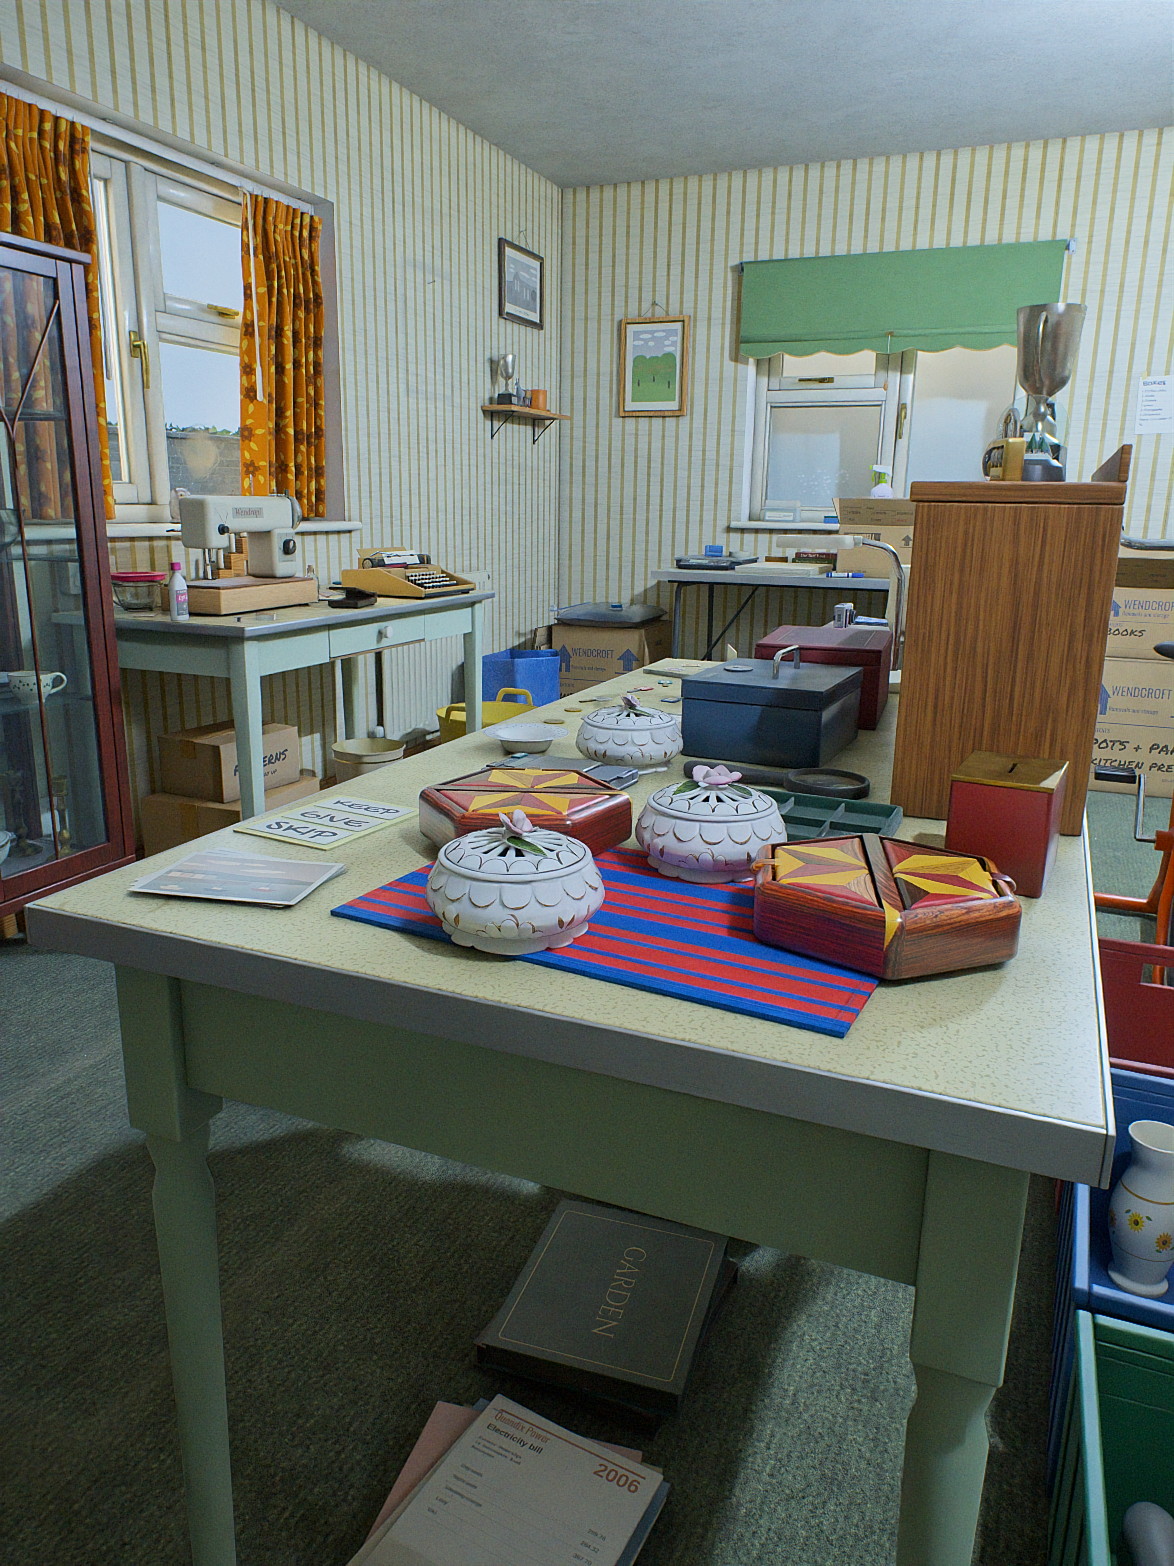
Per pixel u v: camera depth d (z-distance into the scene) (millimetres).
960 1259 587
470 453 4395
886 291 4411
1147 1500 1066
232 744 2724
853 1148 611
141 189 2909
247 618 2551
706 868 801
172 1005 788
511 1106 698
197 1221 845
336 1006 668
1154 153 4010
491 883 665
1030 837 792
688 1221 664
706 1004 621
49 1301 1428
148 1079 808
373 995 655
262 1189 1665
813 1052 571
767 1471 1193
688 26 3200
